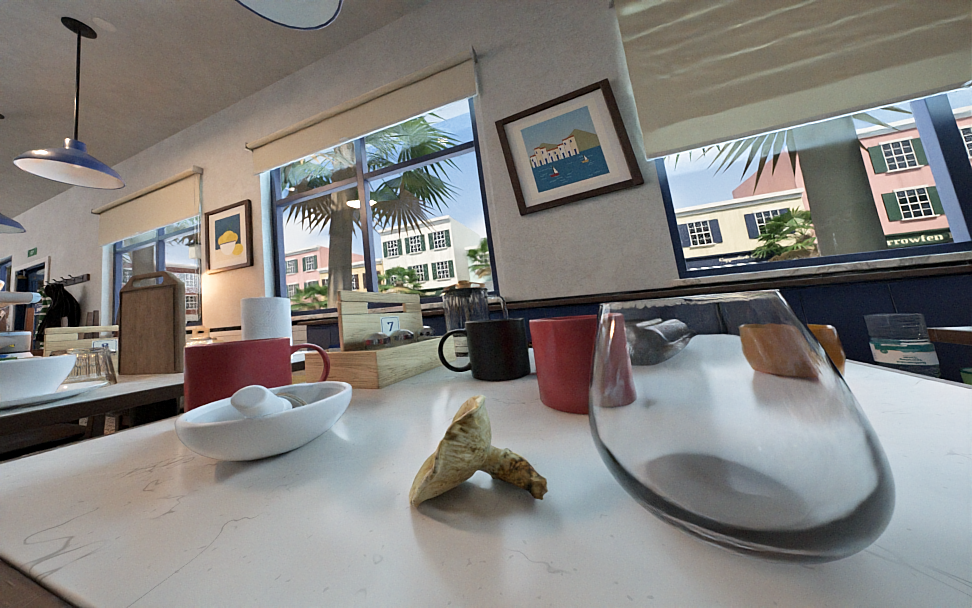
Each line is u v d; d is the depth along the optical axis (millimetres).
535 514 113
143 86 1869
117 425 1242
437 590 84
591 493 123
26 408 387
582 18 1212
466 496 127
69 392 419
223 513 128
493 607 78
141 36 1560
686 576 83
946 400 190
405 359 396
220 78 1853
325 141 1684
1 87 1800
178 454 197
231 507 132
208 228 2053
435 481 115
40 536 122
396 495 132
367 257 1625
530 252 1230
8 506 147
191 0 1411
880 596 74
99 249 2686
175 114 2123
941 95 873
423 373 423
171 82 1855
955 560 82
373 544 104
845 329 827
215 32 1568
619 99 1140
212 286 2024
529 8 1300
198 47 1643
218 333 1967
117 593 92
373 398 304
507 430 195
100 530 123
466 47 1405
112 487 159
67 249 2945
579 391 215
